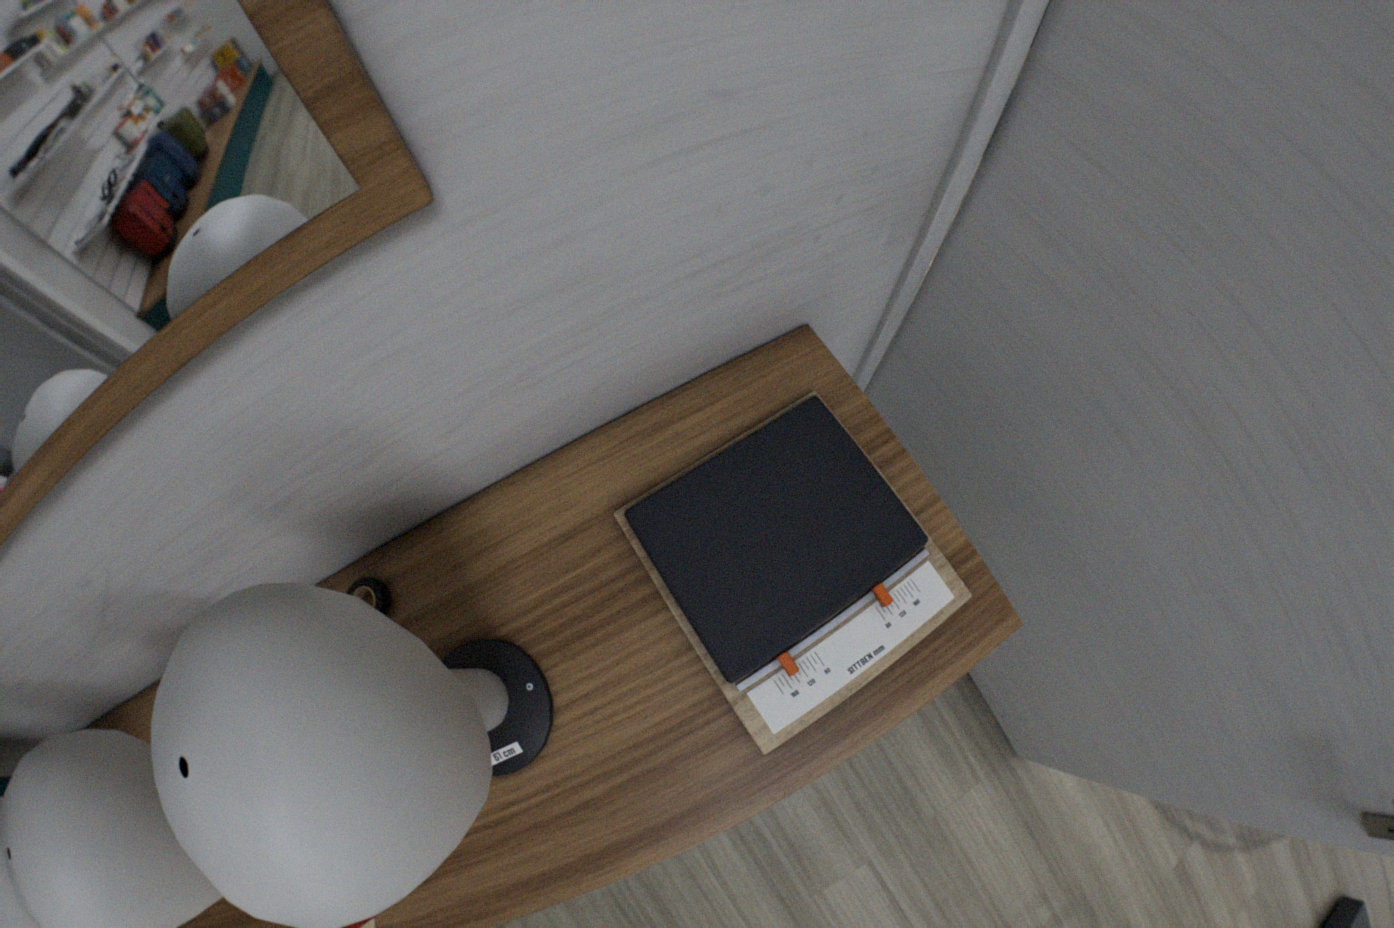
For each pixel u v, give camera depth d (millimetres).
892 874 939
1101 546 555
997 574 834
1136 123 281
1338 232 168
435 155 219
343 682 191
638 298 416
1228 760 395
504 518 529
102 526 240
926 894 906
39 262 102
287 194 169
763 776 415
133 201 120
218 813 126
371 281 260
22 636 230
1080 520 579
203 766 132
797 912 918
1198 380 341
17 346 113
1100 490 524
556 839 395
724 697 448
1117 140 307
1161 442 410
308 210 182
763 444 517
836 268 536
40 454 154
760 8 226
